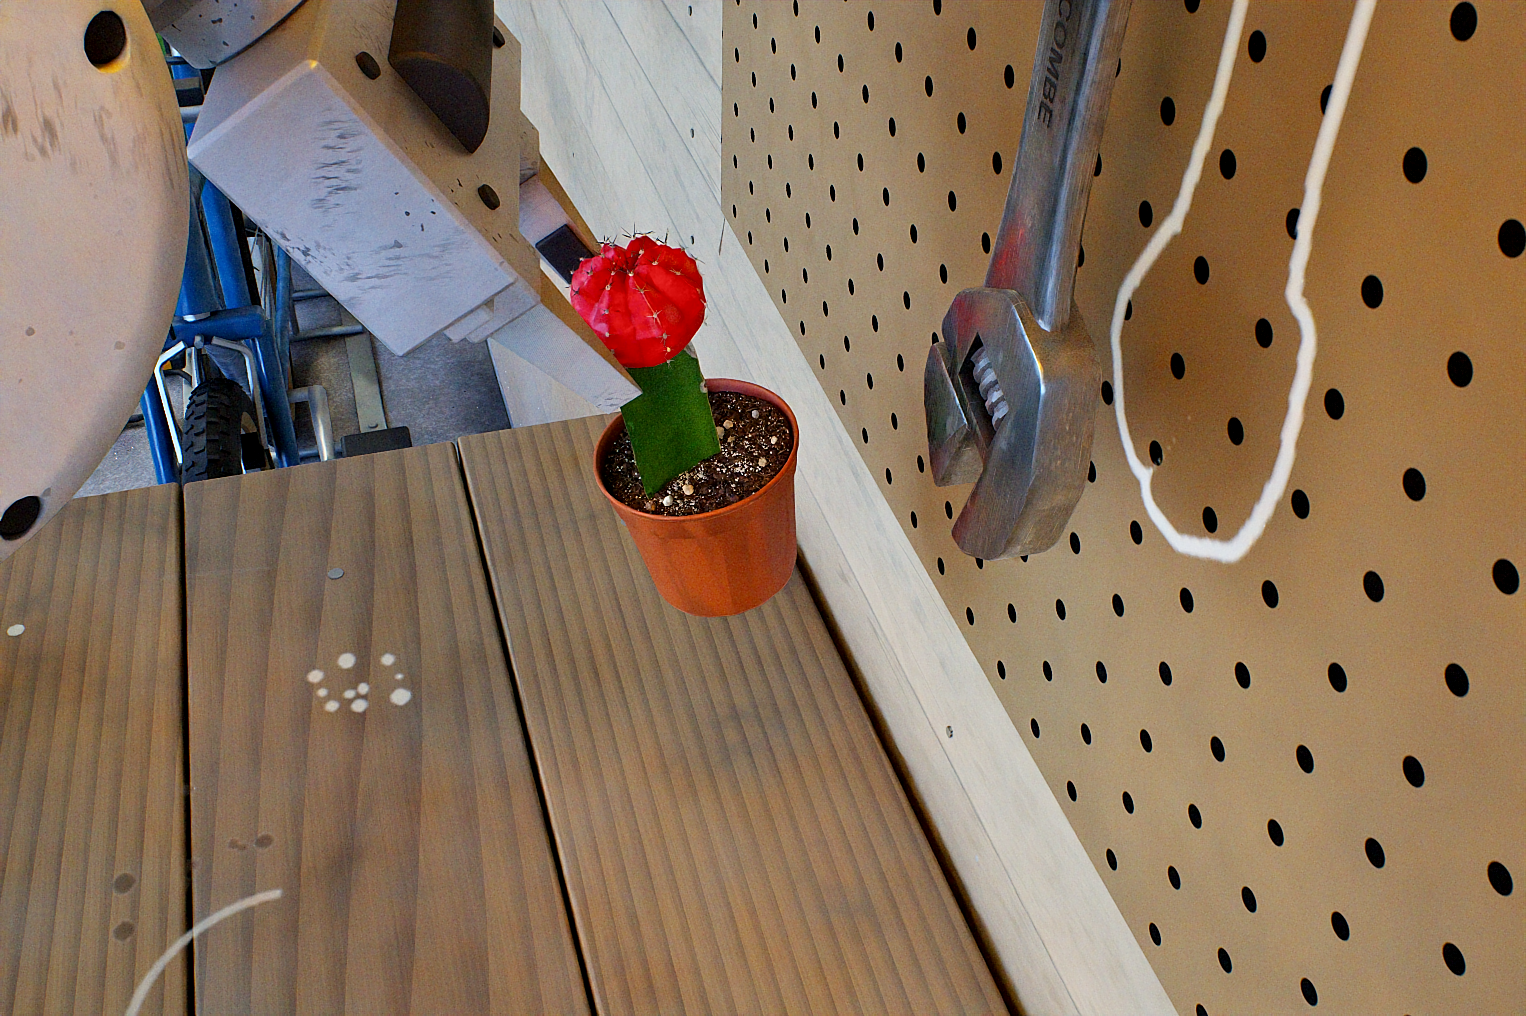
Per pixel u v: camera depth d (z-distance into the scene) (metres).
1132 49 0.338
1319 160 0.280
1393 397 0.272
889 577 0.669
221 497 0.813
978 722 0.595
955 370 0.327
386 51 0.333
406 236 0.324
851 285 0.555
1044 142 0.279
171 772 0.668
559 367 0.388
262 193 0.314
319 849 0.639
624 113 1.055
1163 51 0.326
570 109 1.298
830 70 0.536
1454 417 0.258
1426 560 0.271
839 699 0.712
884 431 0.547
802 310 0.621
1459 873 0.278
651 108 0.986
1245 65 0.298
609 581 0.770
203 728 0.688
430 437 2.316
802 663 0.729
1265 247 0.302
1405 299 0.265
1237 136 0.305
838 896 0.627
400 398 2.391
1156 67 0.329
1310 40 0.277
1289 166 0.290
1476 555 0.259
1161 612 0.370
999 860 0.605
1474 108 0.241
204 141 0.305
